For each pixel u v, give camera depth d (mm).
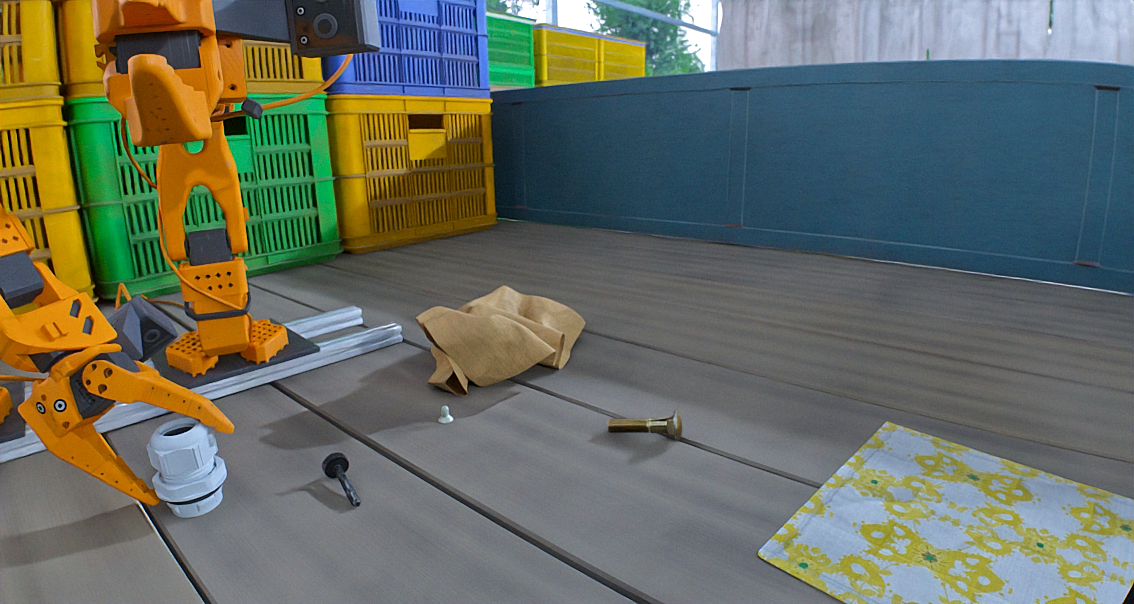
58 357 306
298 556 300
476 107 1274
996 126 784
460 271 951
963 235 846
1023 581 252
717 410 458
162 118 193
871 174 919
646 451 400
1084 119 703
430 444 416
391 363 568
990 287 780
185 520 325
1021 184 778
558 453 401
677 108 1121
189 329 694
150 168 794
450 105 1216
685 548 303
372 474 379
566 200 1356
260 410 471
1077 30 5237
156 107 184
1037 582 249
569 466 384
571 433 427
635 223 1242
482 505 346
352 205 1077
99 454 308
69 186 721
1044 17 5483
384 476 377
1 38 608
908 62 843
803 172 991
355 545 310
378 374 542
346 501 350
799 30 7279
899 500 330
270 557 298
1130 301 688
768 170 1031
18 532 296
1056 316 644
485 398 487
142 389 318
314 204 1107
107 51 219
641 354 578
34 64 650
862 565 279
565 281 871
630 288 823
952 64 803
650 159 1185
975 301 717
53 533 301
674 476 370
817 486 355
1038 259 782
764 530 314
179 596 264
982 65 776
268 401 488
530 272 933
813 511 326
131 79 164
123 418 436
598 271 929
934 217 869
